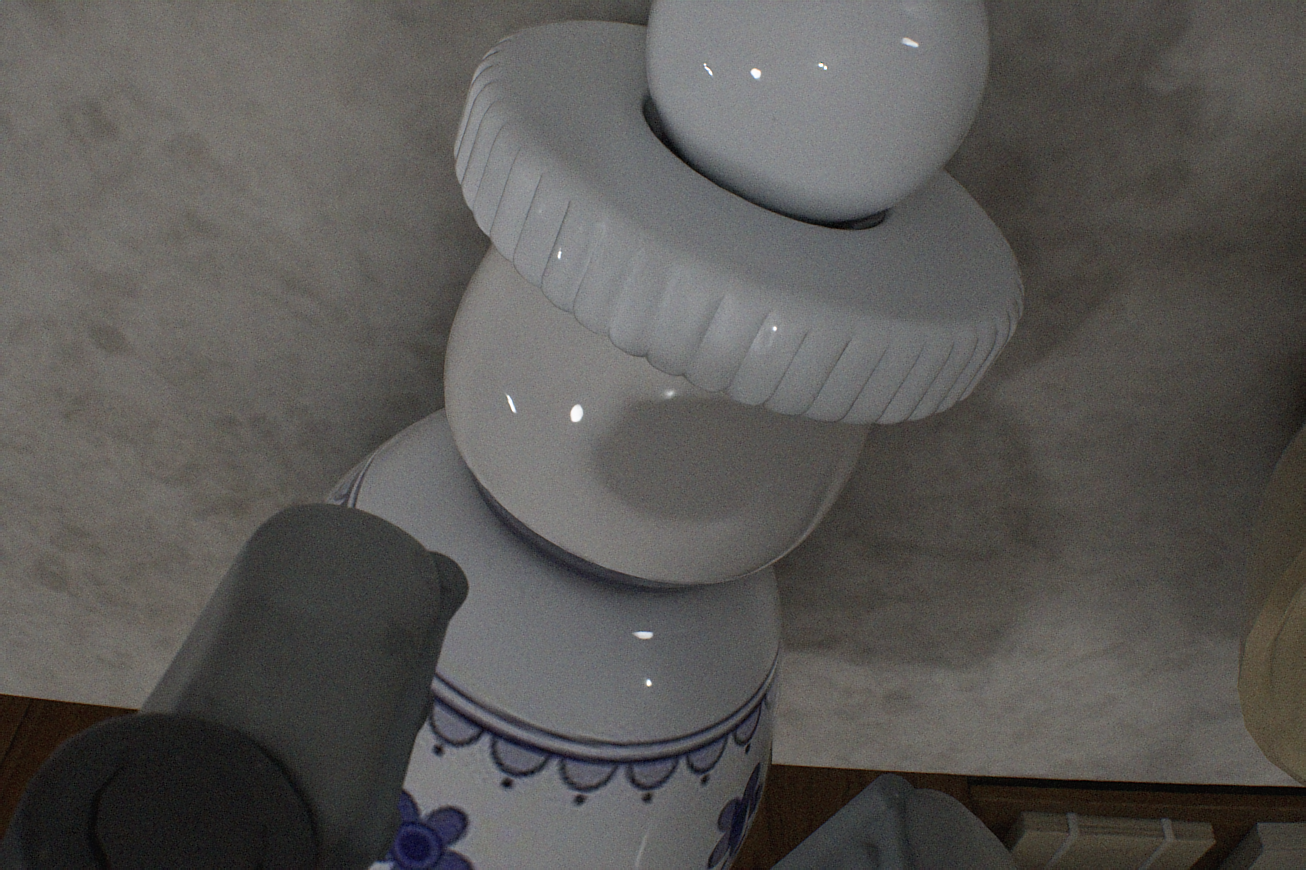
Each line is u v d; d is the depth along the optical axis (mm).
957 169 126
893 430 156
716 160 87
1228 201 126
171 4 118
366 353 152
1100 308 138
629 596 109
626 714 108
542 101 88
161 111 128
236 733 51
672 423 91
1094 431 153
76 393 162
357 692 56
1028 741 211
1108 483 160
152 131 130
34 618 206
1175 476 158
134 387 160
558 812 108
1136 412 150
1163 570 173
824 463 99
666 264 77
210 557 188
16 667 220
